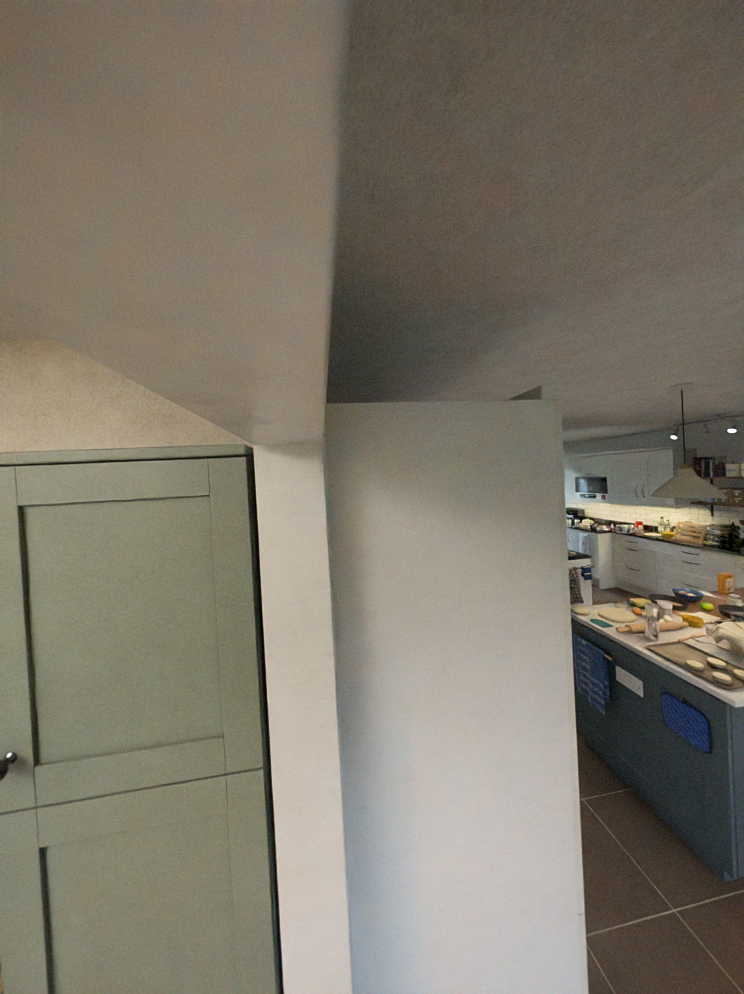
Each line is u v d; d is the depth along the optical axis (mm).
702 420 3036
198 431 913
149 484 509
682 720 1430
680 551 3781
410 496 650
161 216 76
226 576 526
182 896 525
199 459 520
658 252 634
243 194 71
